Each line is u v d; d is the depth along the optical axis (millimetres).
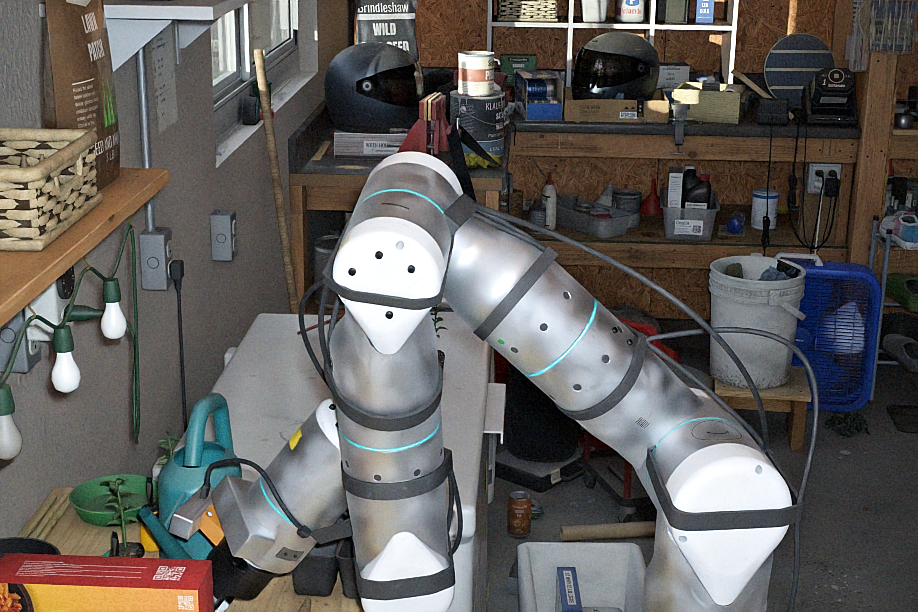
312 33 4509
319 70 4575
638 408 1355
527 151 4946
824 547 3837
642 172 5568
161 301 2663
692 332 1359
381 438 1339
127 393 2451
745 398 4547
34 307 1786
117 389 2389
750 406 4552
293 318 3003
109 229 1520
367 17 4621
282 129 3919
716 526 1303
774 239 5062
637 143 4915
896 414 4754
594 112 4899
